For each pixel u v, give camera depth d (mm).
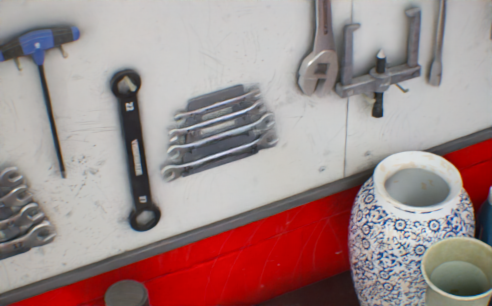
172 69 1102
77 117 1081
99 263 1237
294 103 1227
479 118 1426
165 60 1090
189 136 1173
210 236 1298
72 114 1075
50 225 1163
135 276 1322
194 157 1199
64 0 980
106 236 1219
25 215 1117
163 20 1054
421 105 1345
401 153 1307
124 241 1239
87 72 1050
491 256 1076
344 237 1487
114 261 1242
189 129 1158
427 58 1290
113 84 1064
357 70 1242
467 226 1253
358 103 1282
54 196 1137
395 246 1236
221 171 1242
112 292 1237
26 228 1148
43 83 1013
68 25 1001
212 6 1073
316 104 1246
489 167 1556
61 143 1093
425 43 1270
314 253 1477
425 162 1302
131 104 1093
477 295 1025
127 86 1087
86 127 1096
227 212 1295
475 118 1422
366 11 1185
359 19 1188
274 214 1331
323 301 1484
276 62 1169
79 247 1208
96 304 1321
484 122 1438
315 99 1240
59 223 1168
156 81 1102
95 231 1204
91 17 1008
